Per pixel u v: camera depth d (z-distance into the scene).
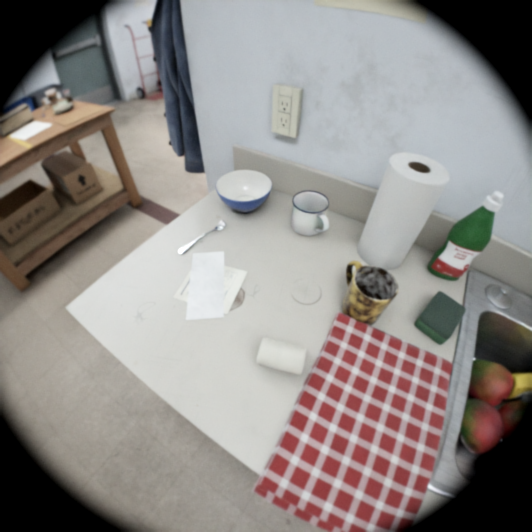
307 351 0.470
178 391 0.423
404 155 0.482
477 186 0.496
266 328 0.499
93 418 1.155
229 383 0.433
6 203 1.736
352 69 0.491
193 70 0.690
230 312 0.522
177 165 2.657
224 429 0.387
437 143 0.492
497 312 0.517
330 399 0.411
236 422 0.394
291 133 0.643
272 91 0.615
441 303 0.497
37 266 1.772
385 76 0.467
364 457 0.355
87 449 1.062
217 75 0.663
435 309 0.489
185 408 0.406
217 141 0.820
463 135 0.455
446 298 0.505
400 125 0.511
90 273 1.735
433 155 0.511
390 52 0.434
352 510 0.310
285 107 0.604
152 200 2.267
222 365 0.453
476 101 0.405
